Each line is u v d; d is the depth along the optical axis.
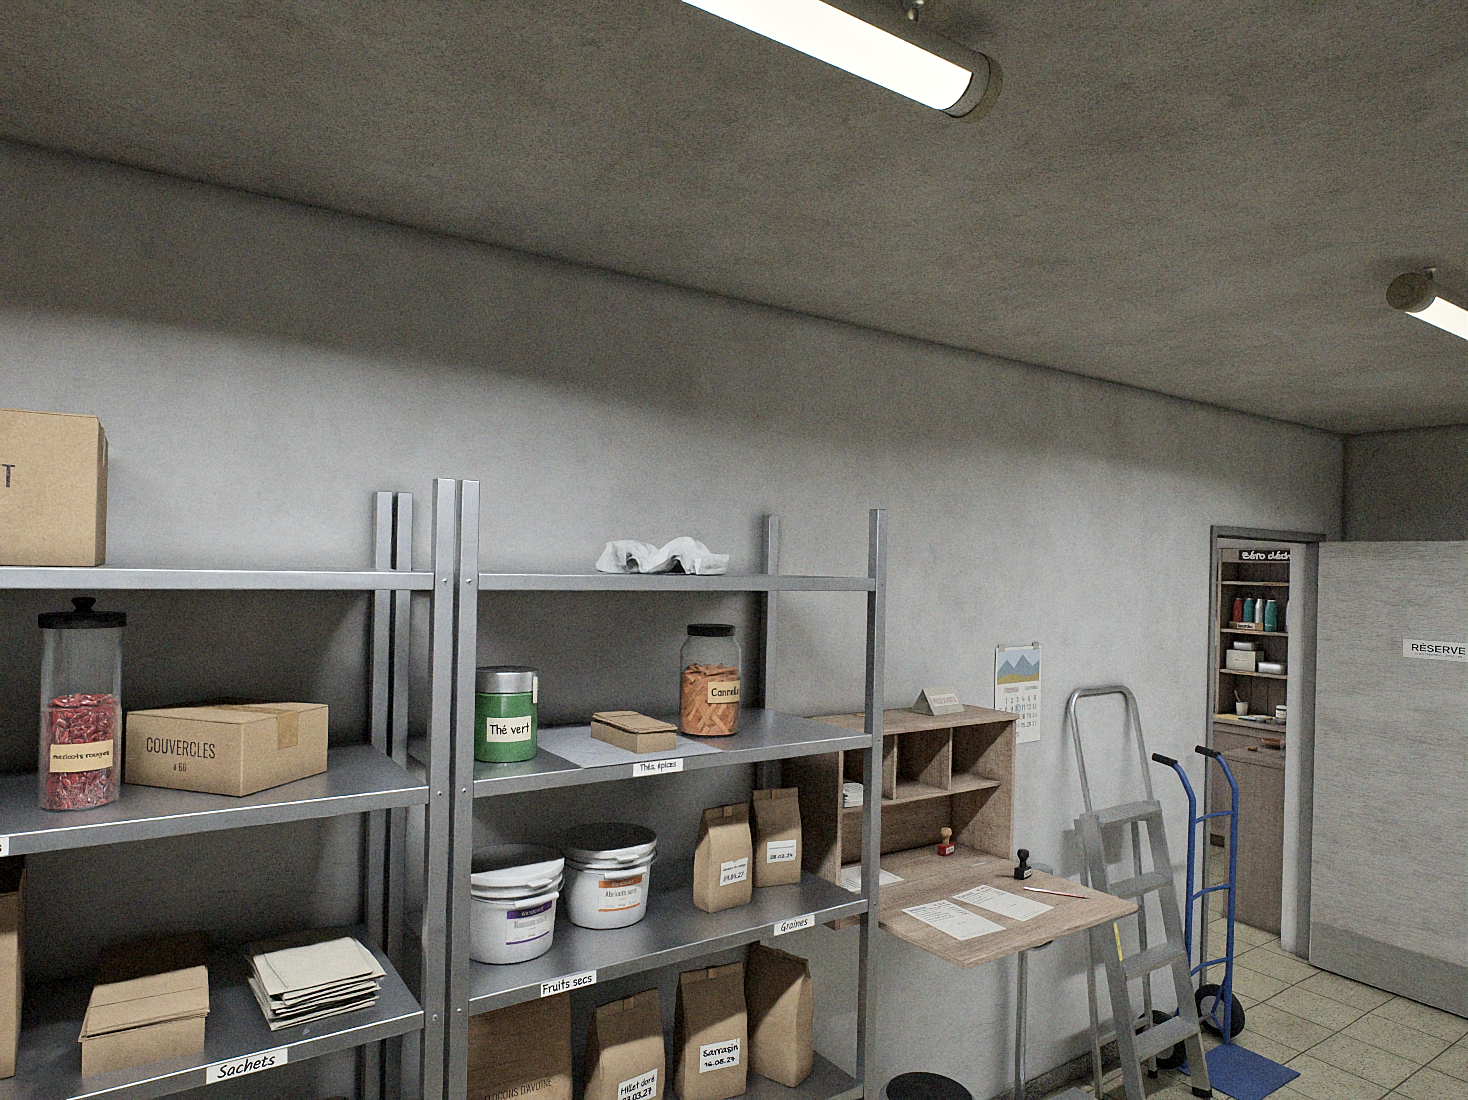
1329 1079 3.335
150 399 1.695
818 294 2.376
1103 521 3.377
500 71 1.318
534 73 1.321
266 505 1.808
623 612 2.258
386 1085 1.906
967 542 2.960
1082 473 3.302
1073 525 3.275
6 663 1.579
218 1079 1.364
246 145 1.574
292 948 1.621
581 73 1.318
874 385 2.723
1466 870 3.815
